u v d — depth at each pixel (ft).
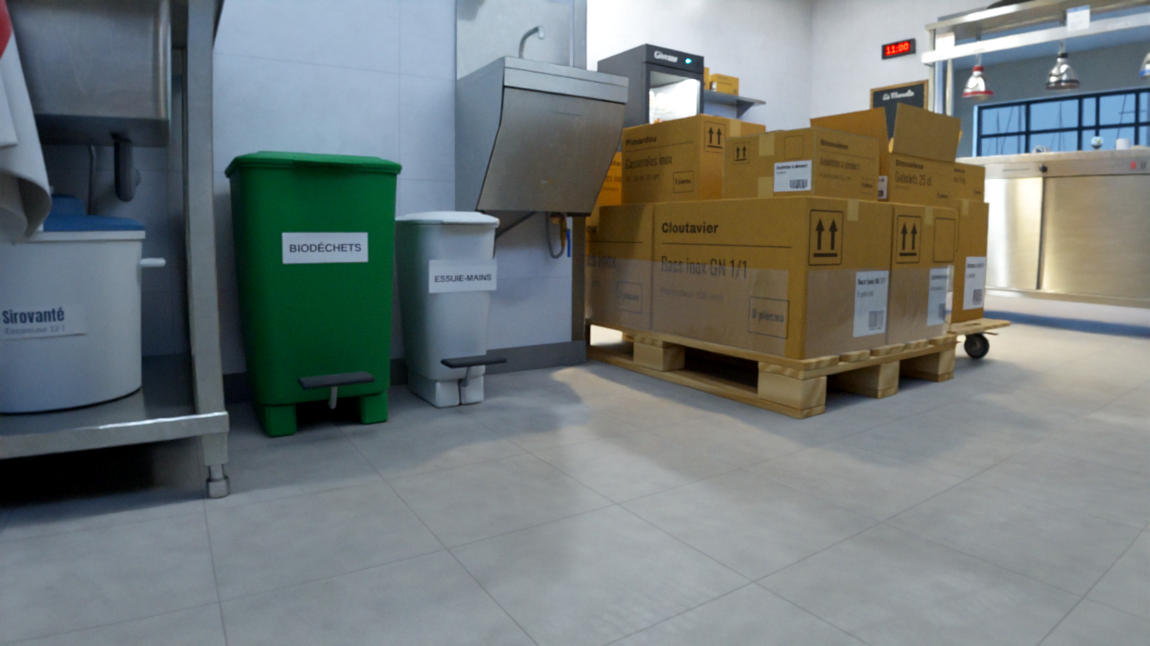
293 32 5.340
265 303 4.297
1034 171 10.099
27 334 3.091
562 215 6.828
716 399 5.724
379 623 2.325
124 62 3.091
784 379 5.197
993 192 10.717
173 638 2.135
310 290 4.445
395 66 5.864
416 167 6.073
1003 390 5.962
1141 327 10.317
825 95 21.219
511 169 5.807
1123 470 3.743
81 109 3.006
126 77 3.105
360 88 5.710
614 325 7.132
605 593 2.574
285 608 2.387
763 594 2.552
